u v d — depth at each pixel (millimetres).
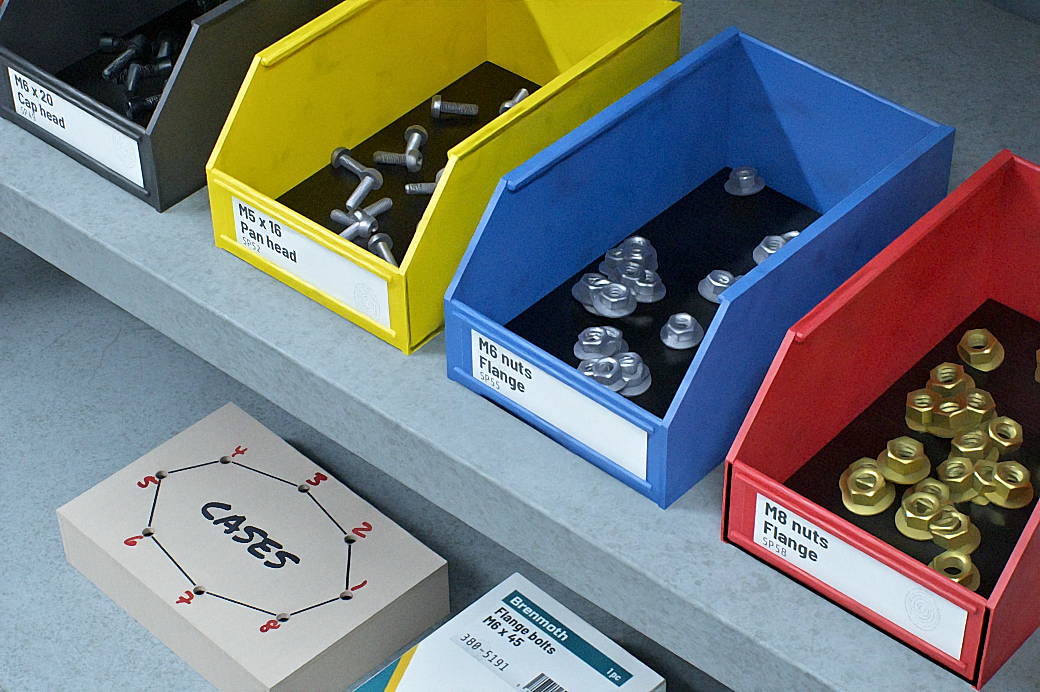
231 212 895
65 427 1427
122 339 1490
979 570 758
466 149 837
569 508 802
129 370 1466
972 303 866
